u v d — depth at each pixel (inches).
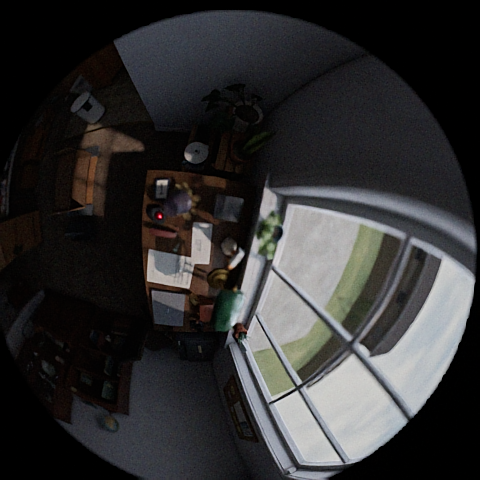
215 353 56.41
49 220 28.26
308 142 14.03
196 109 25.18
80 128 18.43
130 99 23.42
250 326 34.18
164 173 22.54
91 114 15.36
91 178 31.39
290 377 16.67
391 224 7.19
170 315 34.31
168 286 31.89
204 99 15.06
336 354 11.03
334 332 12.41
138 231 50.64
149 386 38.07
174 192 22.13
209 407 36.62
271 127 23.23
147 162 41.13
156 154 41.11
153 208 23.89
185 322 37.76
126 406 21.09
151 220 25.32
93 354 31.60
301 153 15.80
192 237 29.06
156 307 32.20
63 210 22.78
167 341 54.67
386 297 7.33
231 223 30.28
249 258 27.89
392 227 7.10
